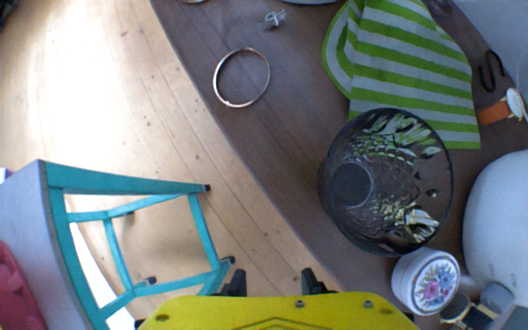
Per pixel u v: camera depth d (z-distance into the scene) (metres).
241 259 0.886
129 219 0.804
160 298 0.750
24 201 0.116
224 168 0.961
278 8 0.229
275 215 0.963
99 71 0.900
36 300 0.081
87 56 0.892
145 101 0.938
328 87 0.219
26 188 0.121
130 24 0.996
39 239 0.115
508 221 0.151
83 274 0.156
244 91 0.200
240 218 0.928
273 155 0.193
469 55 0.283
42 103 0.751
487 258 0.165
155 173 0.882
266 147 0.193
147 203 0.676
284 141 0.198
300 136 0.202
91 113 0.849
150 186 0.433
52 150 0.736
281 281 0.898
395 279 0.177
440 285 0.158
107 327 0.144
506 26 0.277
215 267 0.682
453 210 0.219
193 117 0.978
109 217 0.629
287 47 0.220
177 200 0.881
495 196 0.177
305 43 0.225
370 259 0.190
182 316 0.057
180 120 0.961
